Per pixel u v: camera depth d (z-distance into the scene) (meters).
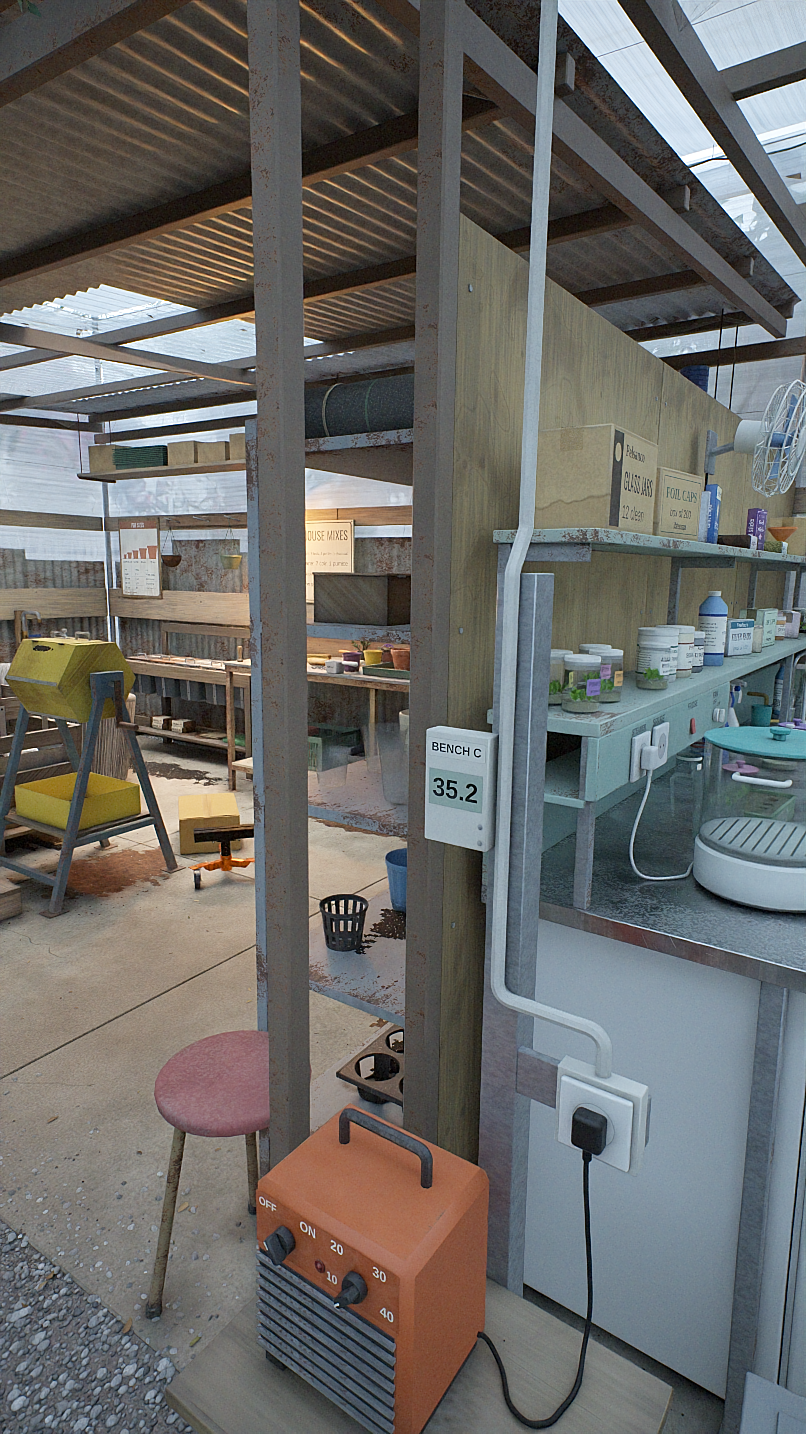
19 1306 1.605
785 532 2.897
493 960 0.978
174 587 6.597
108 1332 1.554
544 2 0.818
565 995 1.473
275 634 1.140
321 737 5.187
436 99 1.177
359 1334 0.845
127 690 3.636
